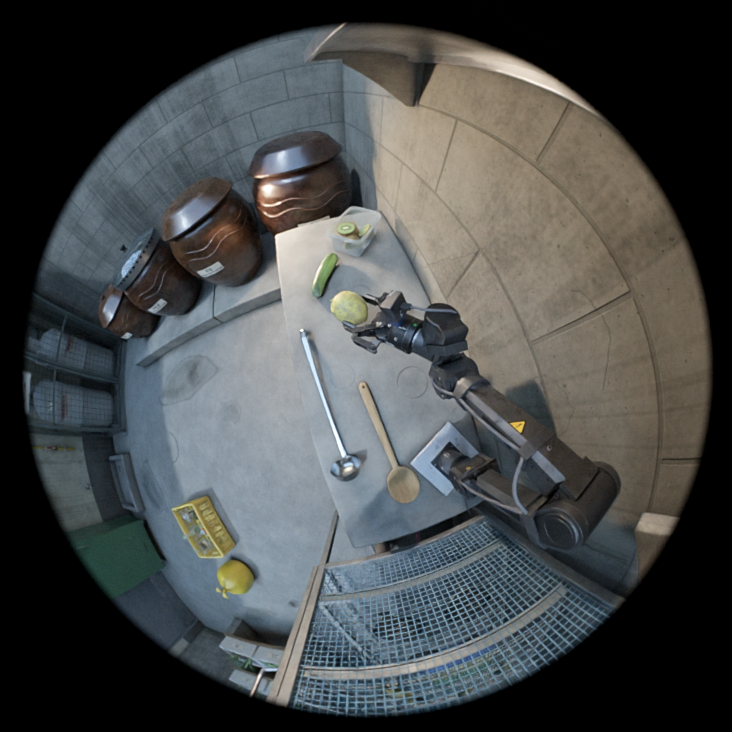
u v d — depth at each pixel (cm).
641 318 6.4
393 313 31.3
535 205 14.6
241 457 94.8
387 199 57.2
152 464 87.6
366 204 80.4
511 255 23.5
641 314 6.3
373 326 39.7
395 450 49.4
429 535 87.9
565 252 14.1
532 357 26.4
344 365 53.5
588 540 10.8
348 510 45.8
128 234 43.2
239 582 60.5
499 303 30.8
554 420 23.2
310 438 98.6
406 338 35.7
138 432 91.5
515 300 26.6
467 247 33.0
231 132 34.1
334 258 56.0
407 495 46.3
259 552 81.7
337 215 75.7
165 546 69.8
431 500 46.6
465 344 29.2
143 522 68.1
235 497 89.3
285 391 103.1
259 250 92.0
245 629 49.3
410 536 87.9
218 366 104.8
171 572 60.9
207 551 70.4
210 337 108.5
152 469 86.6
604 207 5.5
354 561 41.0
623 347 9.7
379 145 40.9
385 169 47.0
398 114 23.5
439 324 28.4
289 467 95.1
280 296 110.3
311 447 97.7
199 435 95.8
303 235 62.9
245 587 60.7
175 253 55.5
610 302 10.3
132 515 69.6
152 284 58.9
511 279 25.7
